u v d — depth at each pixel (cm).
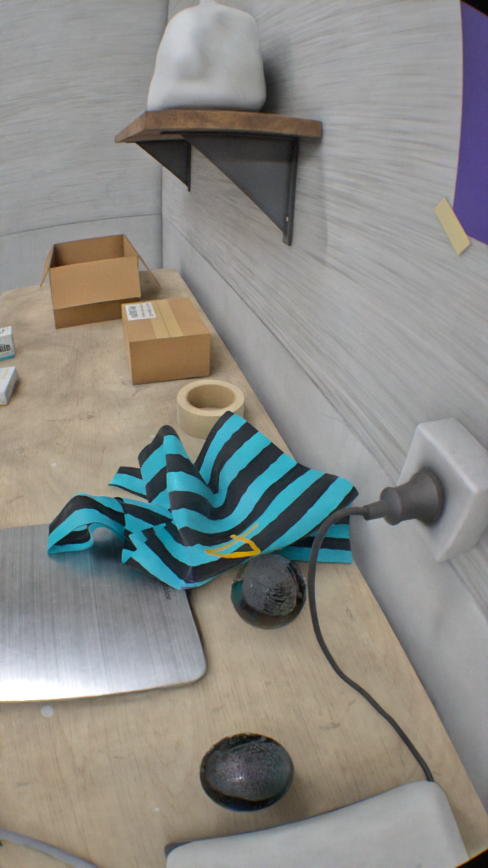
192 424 69.2
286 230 60.1
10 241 159.8
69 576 46.5
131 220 171.8
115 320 107.1
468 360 32.0
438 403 36.8
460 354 32.8
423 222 33.4
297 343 65.1
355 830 17.1
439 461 31.3
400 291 39.3
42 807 25.6
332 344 54.8
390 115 32.3
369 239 42.2
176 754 32.5
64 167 148.3
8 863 18.9
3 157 136.0
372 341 45.8
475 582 33.2
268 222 67.4
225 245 92.4
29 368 87.5
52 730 32.9
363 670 40.0
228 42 40.5
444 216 30.2
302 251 58.0
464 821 23.3
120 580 46.7
